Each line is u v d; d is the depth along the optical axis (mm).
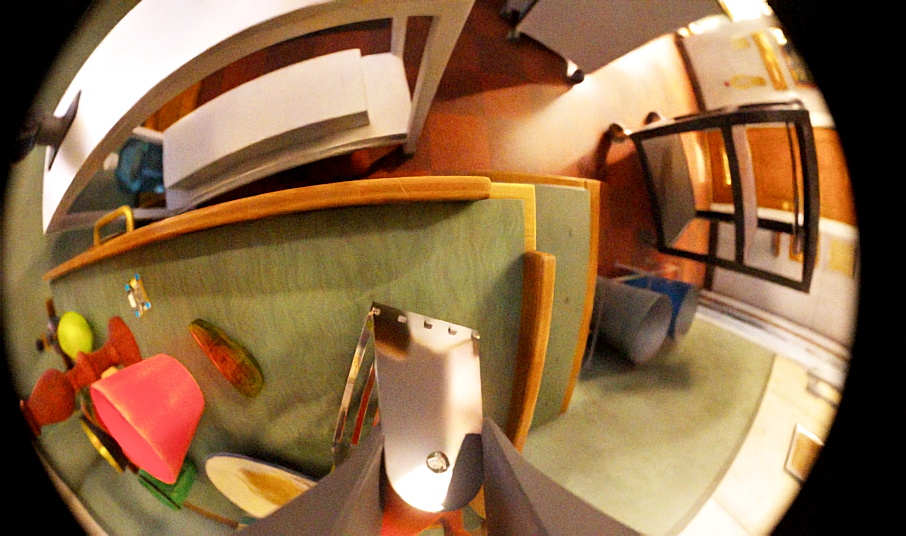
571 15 465
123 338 117
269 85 428
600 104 880
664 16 212
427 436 73
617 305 798
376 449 60
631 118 921
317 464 191
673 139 783
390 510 57
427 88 346
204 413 161
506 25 732
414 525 60
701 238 1245
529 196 167
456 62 761
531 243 175
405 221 156
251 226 140
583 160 930
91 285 101
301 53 652
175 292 135
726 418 296
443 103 799
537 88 828
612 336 802
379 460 60
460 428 80
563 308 513
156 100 112
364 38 680
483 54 764
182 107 513
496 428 71
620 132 833
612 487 333
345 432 185
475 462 69
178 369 137
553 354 538
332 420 180
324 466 193
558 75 822
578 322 531
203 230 127
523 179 463
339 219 149
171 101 523
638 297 728
